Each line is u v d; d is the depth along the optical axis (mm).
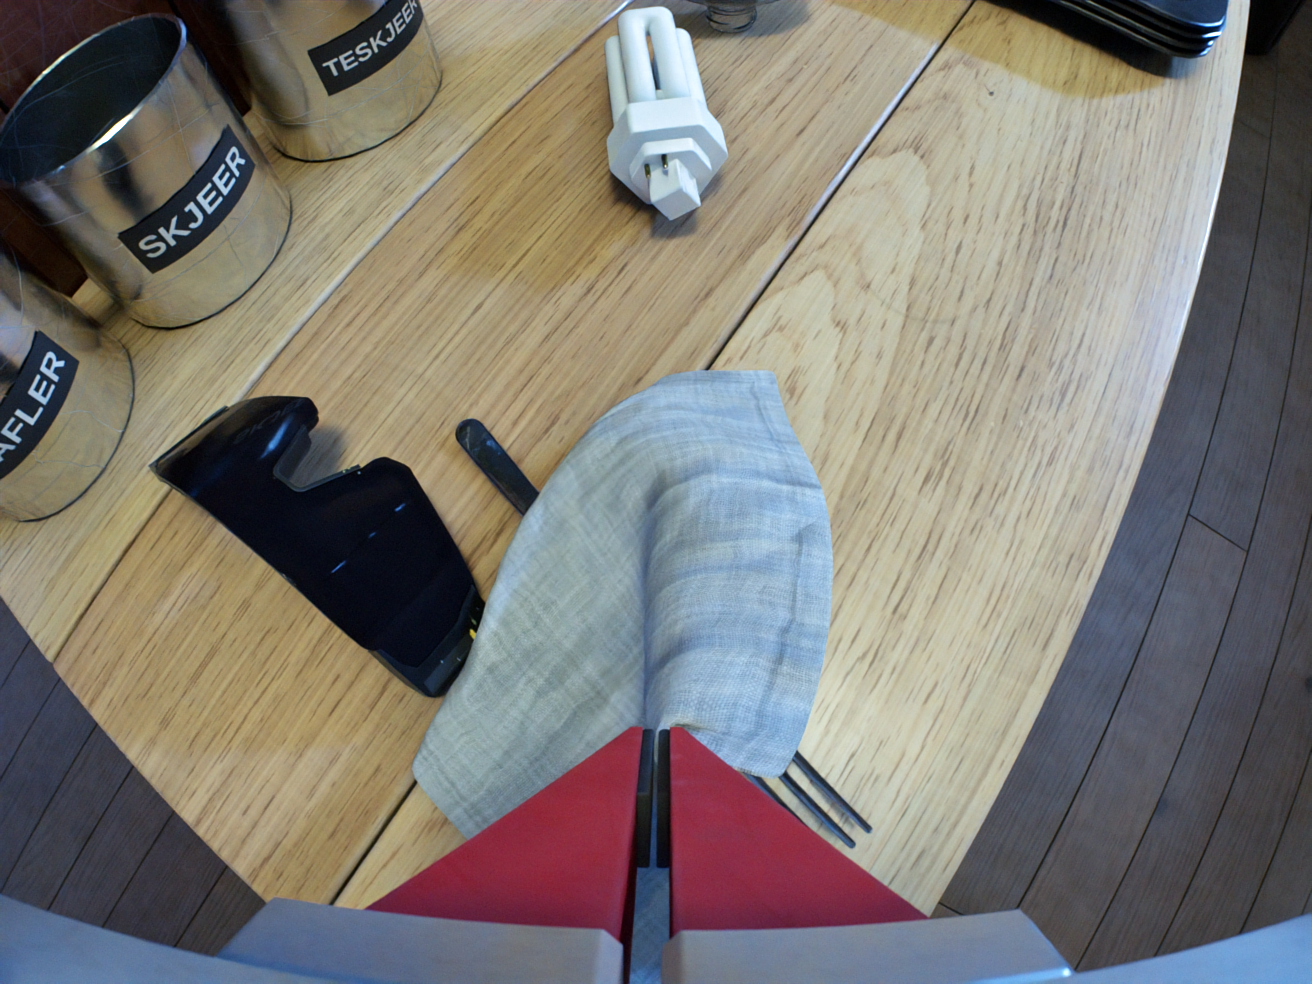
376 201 325
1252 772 984
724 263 297
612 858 76
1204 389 1231
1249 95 1528
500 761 229
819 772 227
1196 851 953
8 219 276
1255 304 1292
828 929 52
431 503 243
